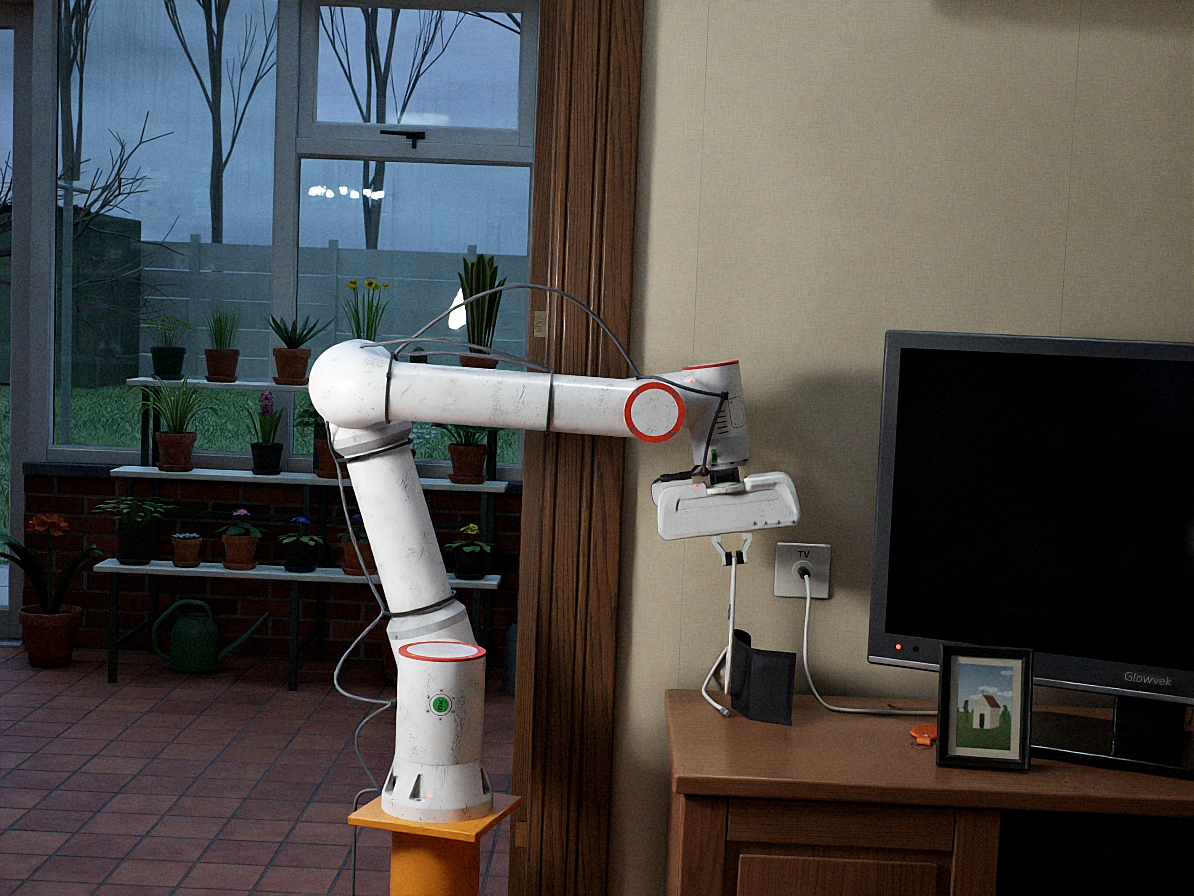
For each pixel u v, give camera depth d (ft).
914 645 7.562
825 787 6.610
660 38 7.920
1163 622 7.077
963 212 7.956
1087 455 7.174
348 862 11.492
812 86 7.922
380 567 7.651
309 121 17.602
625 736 8.211
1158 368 7.024
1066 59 7.884
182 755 13.964
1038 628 7.310
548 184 9.008
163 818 12.301
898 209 7.962
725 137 7.952
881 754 7.041
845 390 8.041
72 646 17.112
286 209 17.591
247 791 13.032
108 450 17.891
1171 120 7.896
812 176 7.958
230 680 16.723
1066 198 7.939
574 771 8.173
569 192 7.943
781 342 8.029
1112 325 7.985
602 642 8.107
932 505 7.486
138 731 14.664
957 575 7.455
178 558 16.434
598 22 7.869
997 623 7.388
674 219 7.991
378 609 17.854
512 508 17.725
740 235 7.990
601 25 7.873
